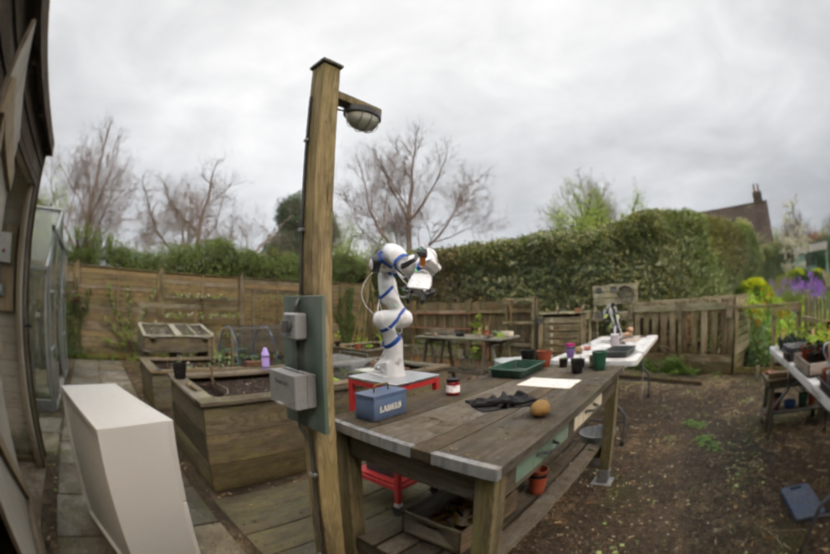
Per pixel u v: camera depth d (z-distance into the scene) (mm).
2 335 1406
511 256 9486
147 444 1081
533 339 7228
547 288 8722
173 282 6903
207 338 5726
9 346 1439
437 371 3577
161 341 5181
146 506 987
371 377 2124
